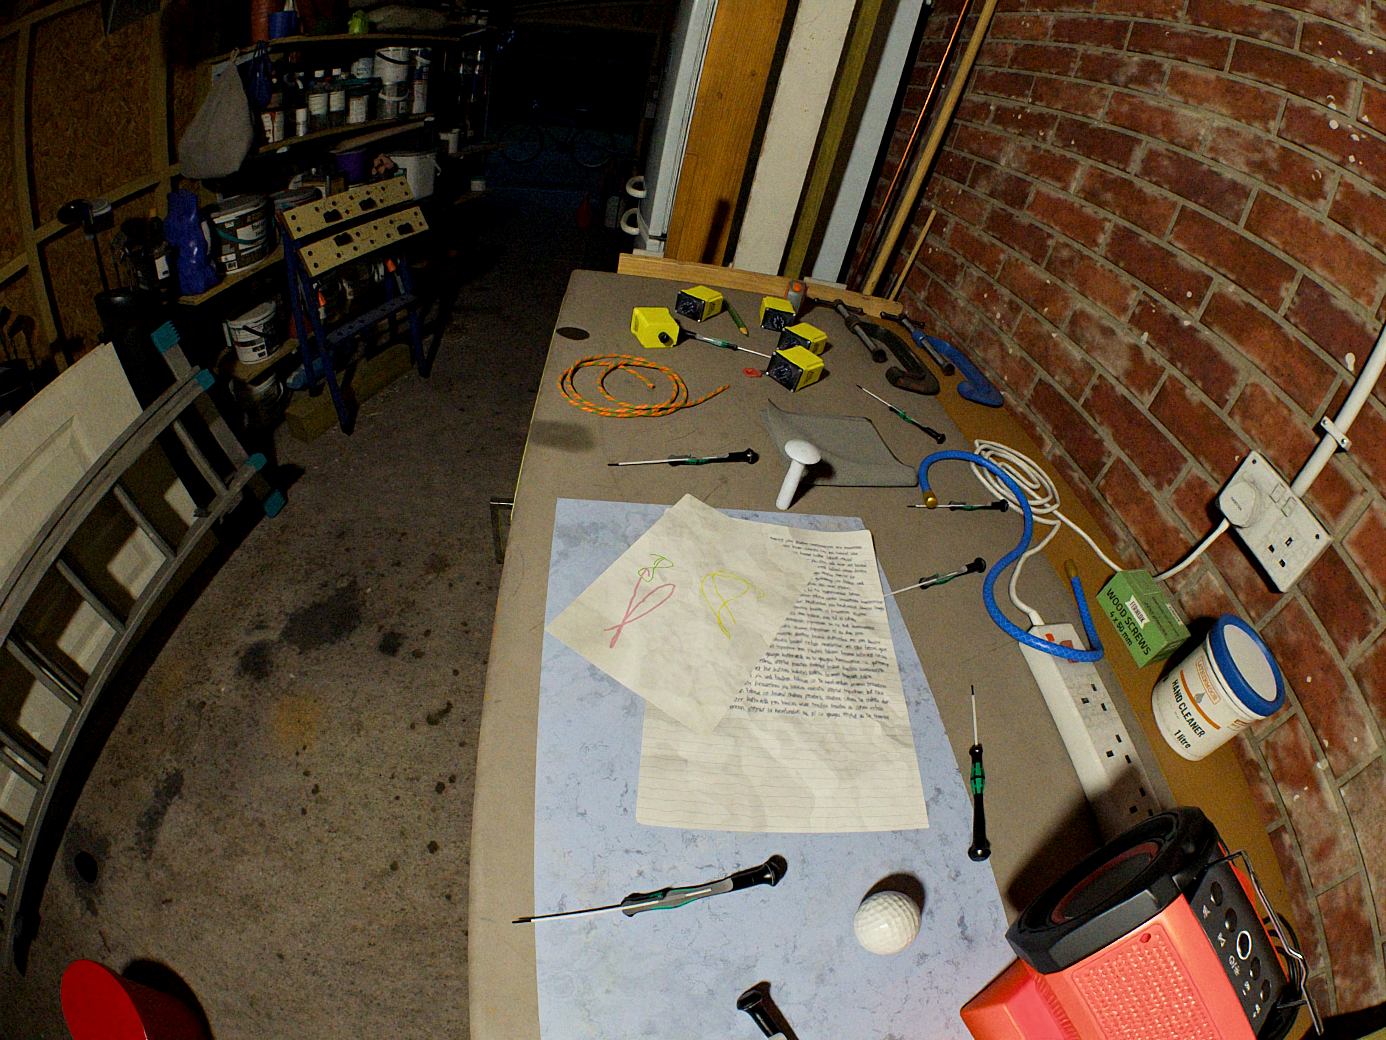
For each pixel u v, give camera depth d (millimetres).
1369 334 260
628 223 4698
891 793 351
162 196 1126
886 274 1355
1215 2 299
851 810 338
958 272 1048
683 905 274
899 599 502
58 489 745
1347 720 268
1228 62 335
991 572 543
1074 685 418
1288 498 370
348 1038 577
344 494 1648
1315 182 280
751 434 657
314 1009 594
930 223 1125
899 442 721
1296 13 180
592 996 221
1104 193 637
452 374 2299
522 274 3317
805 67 947
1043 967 174
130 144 885
